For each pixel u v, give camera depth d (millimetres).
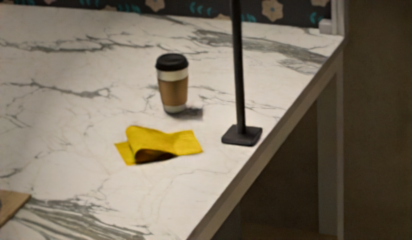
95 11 2719
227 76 2349
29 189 1958
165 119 2181
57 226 1848
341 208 2764
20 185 1972
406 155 2756
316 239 2758
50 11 2734
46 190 1953
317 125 2633
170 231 1826
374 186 2830
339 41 2501
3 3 2798
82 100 2270
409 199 2816
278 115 2183
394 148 2757
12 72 2411
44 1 2757
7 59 2477
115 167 2018
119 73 2382
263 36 2537
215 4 2617
